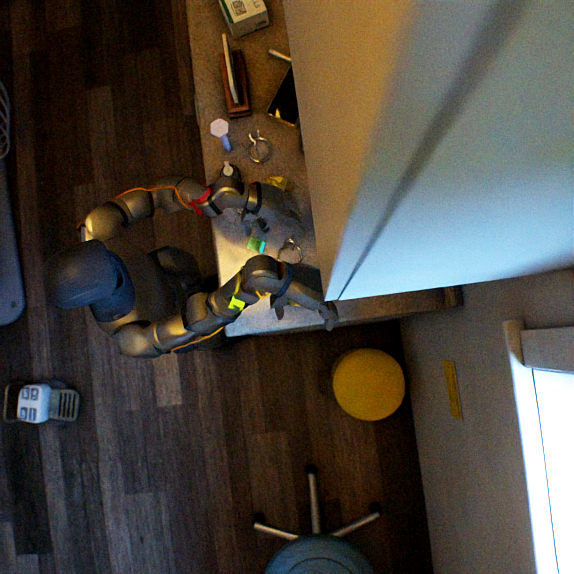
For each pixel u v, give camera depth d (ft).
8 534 7.272
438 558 6.033
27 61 7.800
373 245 0.987
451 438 4.751
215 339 5.232
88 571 7.146
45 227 7.567
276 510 7.017
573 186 0.706
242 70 4.269
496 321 3.211
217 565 7.021
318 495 6.990
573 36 0.312
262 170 4.317
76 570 7.160
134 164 7.534
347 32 0.507
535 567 2.676
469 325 3.774
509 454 3.258
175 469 7.162
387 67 0.350
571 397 2.715
